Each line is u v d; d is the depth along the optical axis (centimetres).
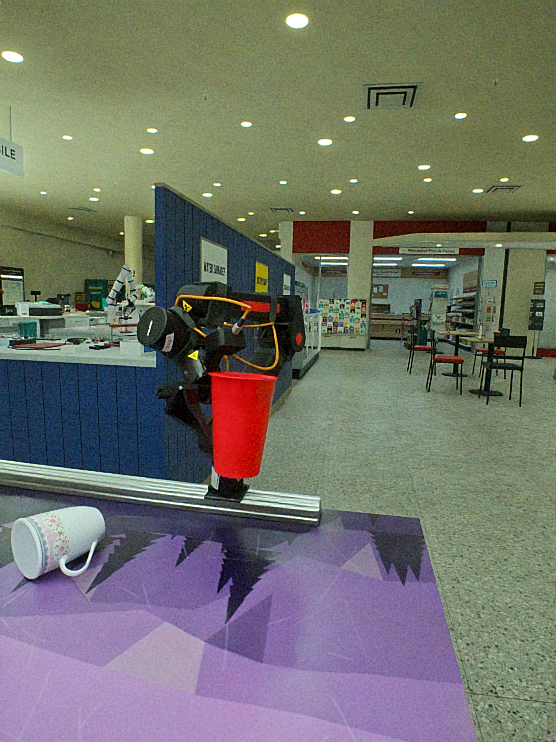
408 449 343.2
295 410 463.3
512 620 151.7
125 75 418.8
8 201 967.6
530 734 107.6
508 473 295.0
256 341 357.3
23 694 40.4
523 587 170.7
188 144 610.5
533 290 1072.8
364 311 1132.2
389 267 1749.1
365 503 246.3
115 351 220.4
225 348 60.8
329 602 56.2
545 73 386.9
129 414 196.7
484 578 177.0
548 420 443.4
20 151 500.9
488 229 1073.3
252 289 335.1
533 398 556.7
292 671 44.9
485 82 411.6
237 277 293.2
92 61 392.2
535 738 106.4
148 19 330.9
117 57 386.0
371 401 516.9
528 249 1061.4
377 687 43.0
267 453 326.6
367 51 370.1
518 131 523.1
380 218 1092.8
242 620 52.5
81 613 52.4
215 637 49.5
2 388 208.3
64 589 56.8
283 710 40.2
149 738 36.8
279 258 435.6
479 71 392.3
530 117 481.8
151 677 43.5
